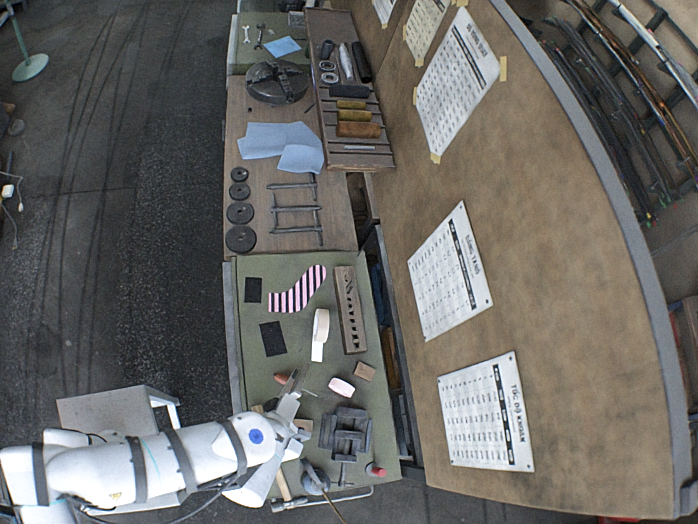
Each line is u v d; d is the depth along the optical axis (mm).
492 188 648
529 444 547
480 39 615
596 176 422
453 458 784
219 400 1817
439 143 813
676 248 2103
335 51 1206
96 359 1736
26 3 2581
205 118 2457
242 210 1338
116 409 1090
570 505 436
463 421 752
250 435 635
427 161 875
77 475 414
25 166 2026
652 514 292
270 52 1650
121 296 1897
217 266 2086
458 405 774
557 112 473
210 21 2908
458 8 662
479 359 707
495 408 647
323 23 1281
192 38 2774
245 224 1338
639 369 361
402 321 1062
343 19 1318
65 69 2408
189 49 2711
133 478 463
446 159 792
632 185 2237
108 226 2024
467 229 730
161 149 2294
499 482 618
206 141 2385
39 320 1719
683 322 2038
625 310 388
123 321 1850
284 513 1652
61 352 1694
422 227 923
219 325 1966
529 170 550
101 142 2222
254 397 1077
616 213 396
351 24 1312
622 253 392
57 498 378
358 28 1272
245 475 691
